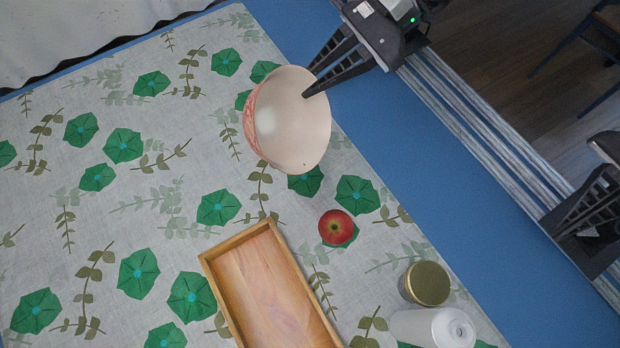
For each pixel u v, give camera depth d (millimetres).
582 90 1879
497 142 727
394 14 380
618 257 614
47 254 636
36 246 643
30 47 756
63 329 581
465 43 2021
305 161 483
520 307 602
